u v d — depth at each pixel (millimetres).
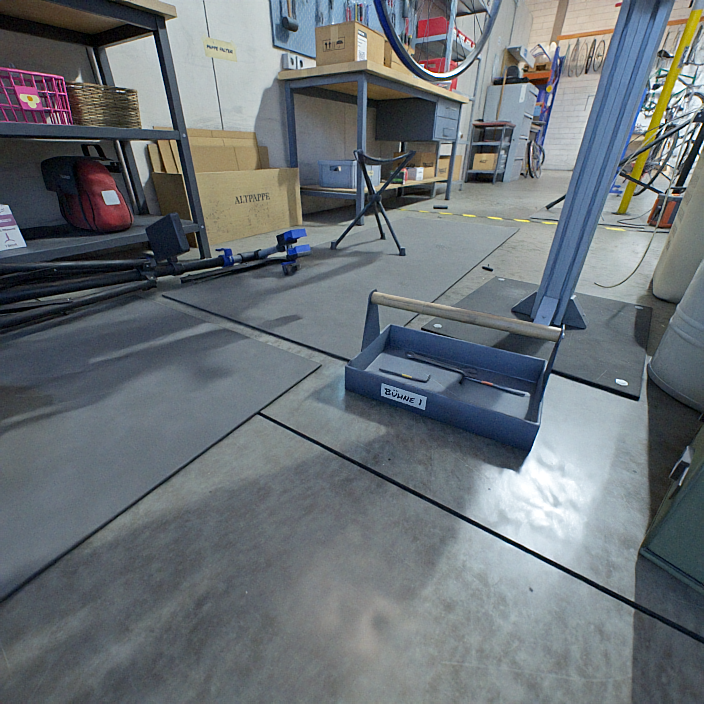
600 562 423
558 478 532
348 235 2018
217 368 780
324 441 597
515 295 1181
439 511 482
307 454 571
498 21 5016
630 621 370
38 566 408
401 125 2970
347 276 1358
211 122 1910
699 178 1033
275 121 2261
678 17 7480
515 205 3247
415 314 1044
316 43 2013
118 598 386
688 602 386
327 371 786
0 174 1296
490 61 5192
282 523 465
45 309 910
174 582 401
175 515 475
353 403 687
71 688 322
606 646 351
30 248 1106
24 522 456
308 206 2749
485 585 400
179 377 749
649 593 393
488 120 5244
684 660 342
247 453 572
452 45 3452
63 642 352
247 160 2104
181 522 466
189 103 1787
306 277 1345
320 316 1028
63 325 967
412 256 1621
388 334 868
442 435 611
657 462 560
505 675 331
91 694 318
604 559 426
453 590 395
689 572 394
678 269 1103
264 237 1997
